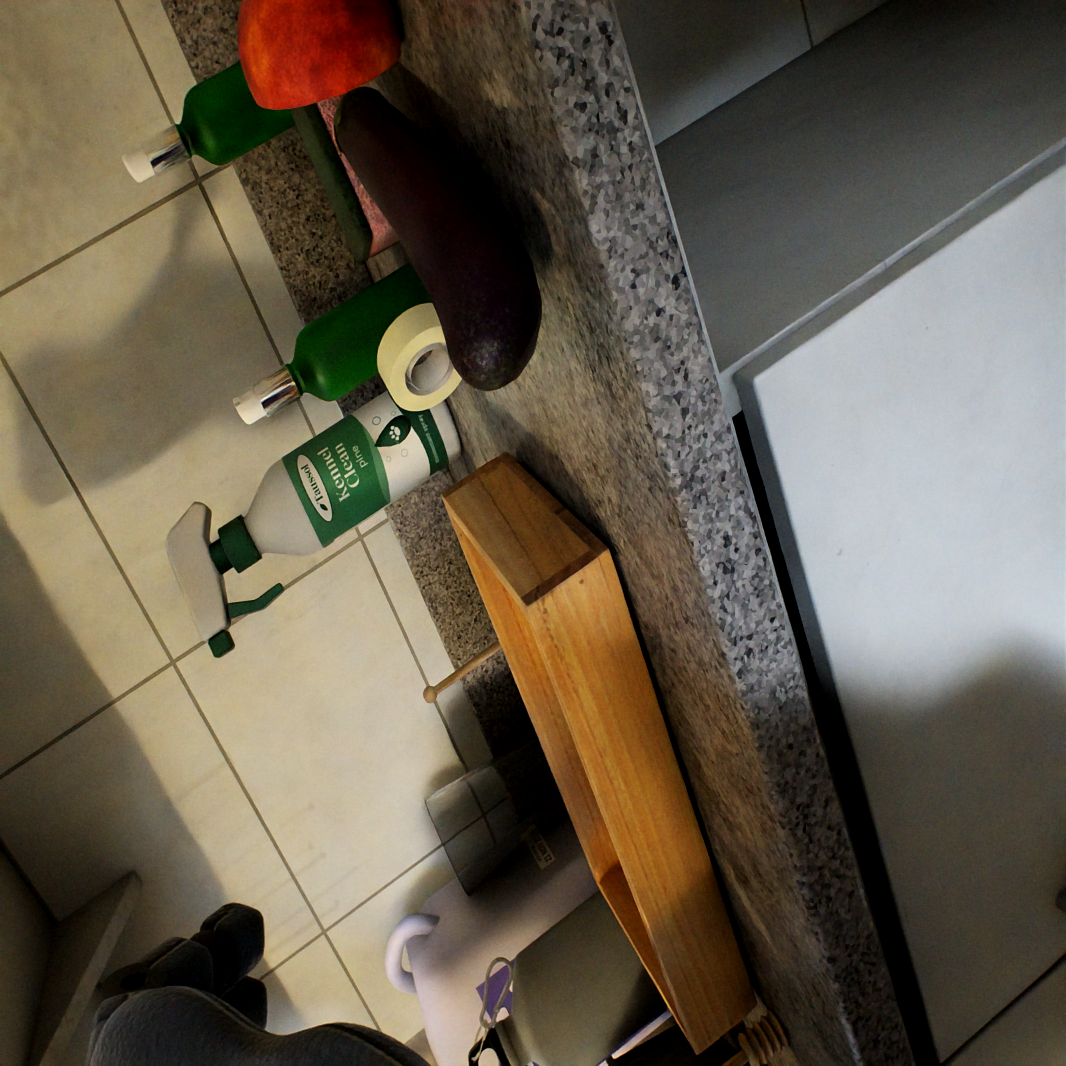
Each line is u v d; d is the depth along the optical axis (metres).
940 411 0.409
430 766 0.973
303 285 0.801
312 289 0.804
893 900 0.471
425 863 0.997
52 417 0.780
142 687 0.855
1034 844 0.495
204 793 0.897
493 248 0.347
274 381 0.598
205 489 0.834
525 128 0.331
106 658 0.838
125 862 0.886
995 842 0.484
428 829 0.989
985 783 0.472
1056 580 0.456
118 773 0.865
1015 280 0.407
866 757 0.440
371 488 0.723
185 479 0.827
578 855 0.872
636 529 0.414
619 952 0.759
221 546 0.720
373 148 0.426
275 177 0.774
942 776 0.460
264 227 0.780
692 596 0.382
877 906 1.042
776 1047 0.572
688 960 0.559
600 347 0.356
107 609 0.829
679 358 0.336
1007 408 0.421
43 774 0.843
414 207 0.384
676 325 0.332
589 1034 0.752
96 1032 0.220
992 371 0.414
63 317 0.766
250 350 0.821
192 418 0.817
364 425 0.723
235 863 0.924
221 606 0.714
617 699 0.483
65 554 0.807
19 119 0.726
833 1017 0.457
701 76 0.903
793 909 0.441
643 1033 0.902
